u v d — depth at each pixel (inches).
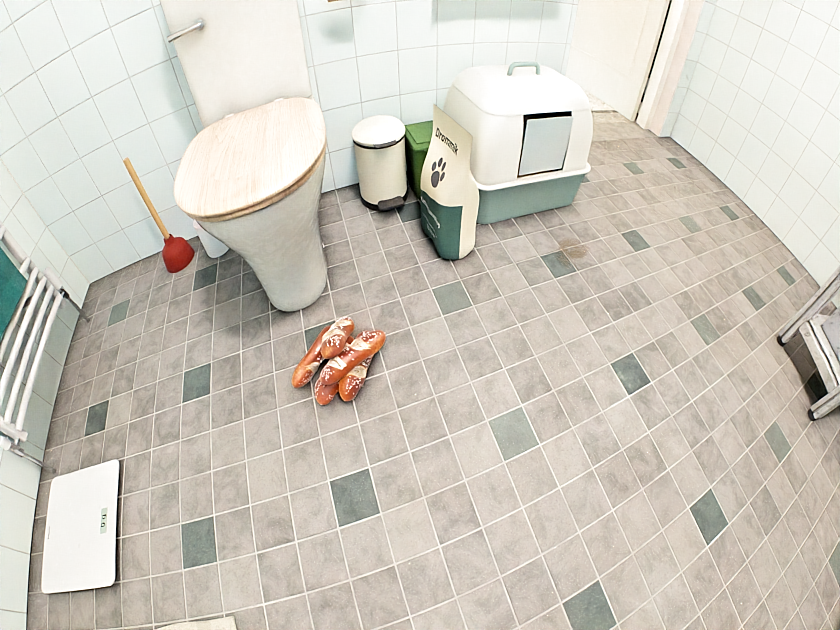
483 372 34.18
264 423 31.49
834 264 37.05
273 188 22.22
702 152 59.76
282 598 23.18
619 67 66.40
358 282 41.15
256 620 22.02
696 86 55.30
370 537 26.04
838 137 30.73
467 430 30.97
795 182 41.11
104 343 37.02
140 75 29.46
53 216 34.01
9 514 20.56
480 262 42.52
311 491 28.07
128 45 26.54
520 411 31.78
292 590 23.54
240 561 24.52
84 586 20.55
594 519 25.93
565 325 37.06
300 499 27.66
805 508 22.86
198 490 27.62
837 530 20.58
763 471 25.95
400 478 28.73
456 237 40.13
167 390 33.33
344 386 30.99
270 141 25.82
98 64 26.00
